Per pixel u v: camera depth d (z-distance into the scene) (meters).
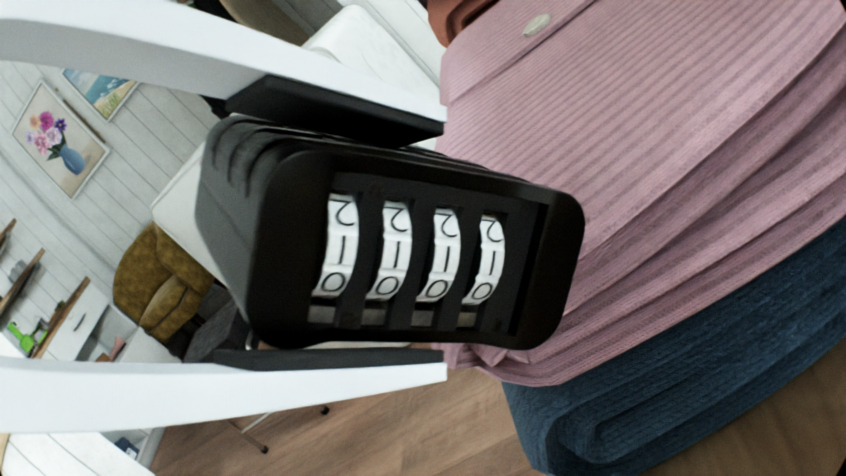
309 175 0.076
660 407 0.173
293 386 0.074
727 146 0.124
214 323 2.107
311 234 0.078
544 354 0.153
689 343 0.159
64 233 3.648
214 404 0.067
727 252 0.128
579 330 0.148
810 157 0.117
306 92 0.080
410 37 1.798
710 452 0.173
